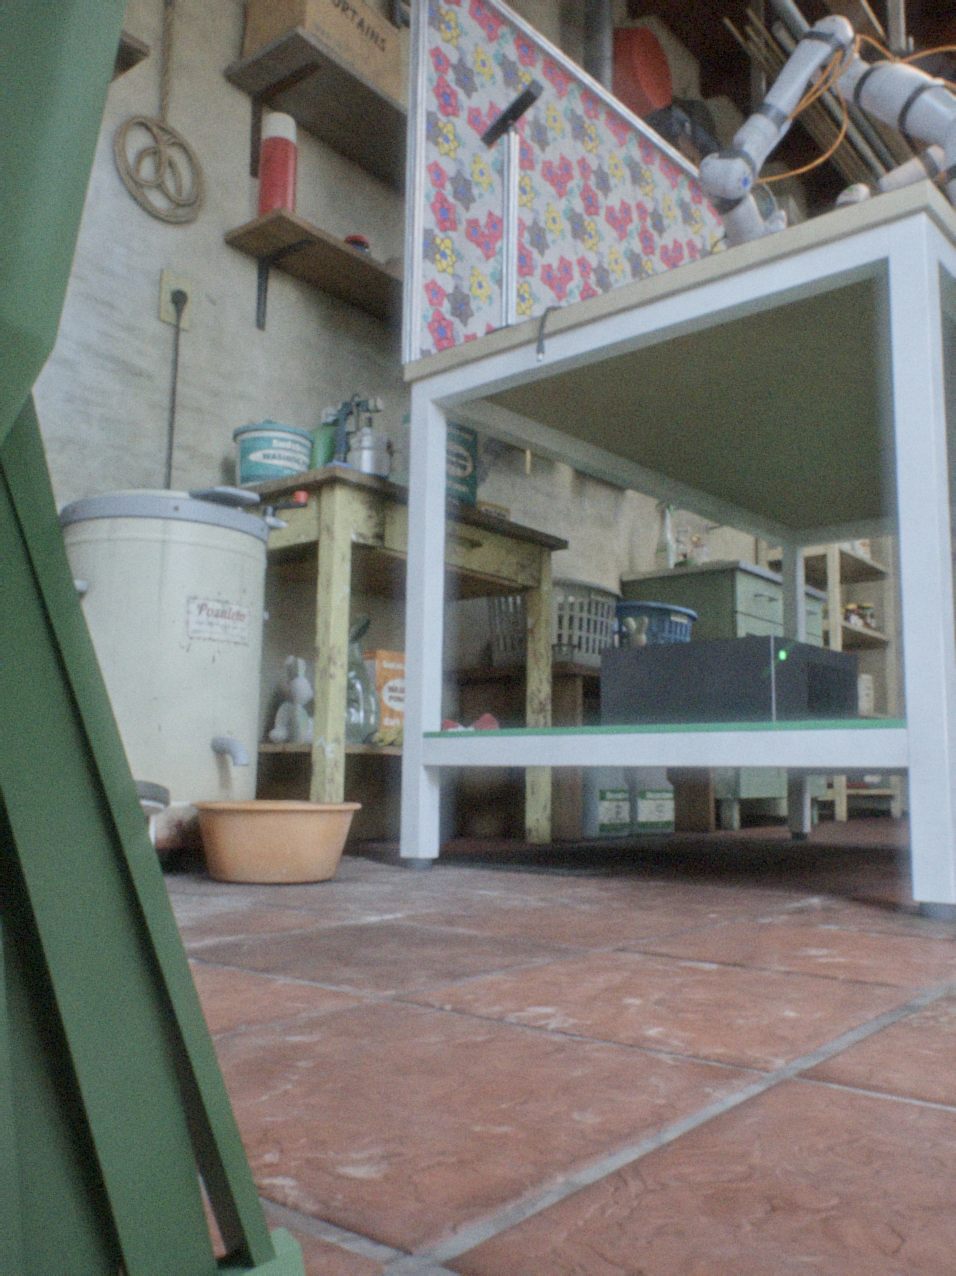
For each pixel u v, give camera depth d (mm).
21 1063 94
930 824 1238
